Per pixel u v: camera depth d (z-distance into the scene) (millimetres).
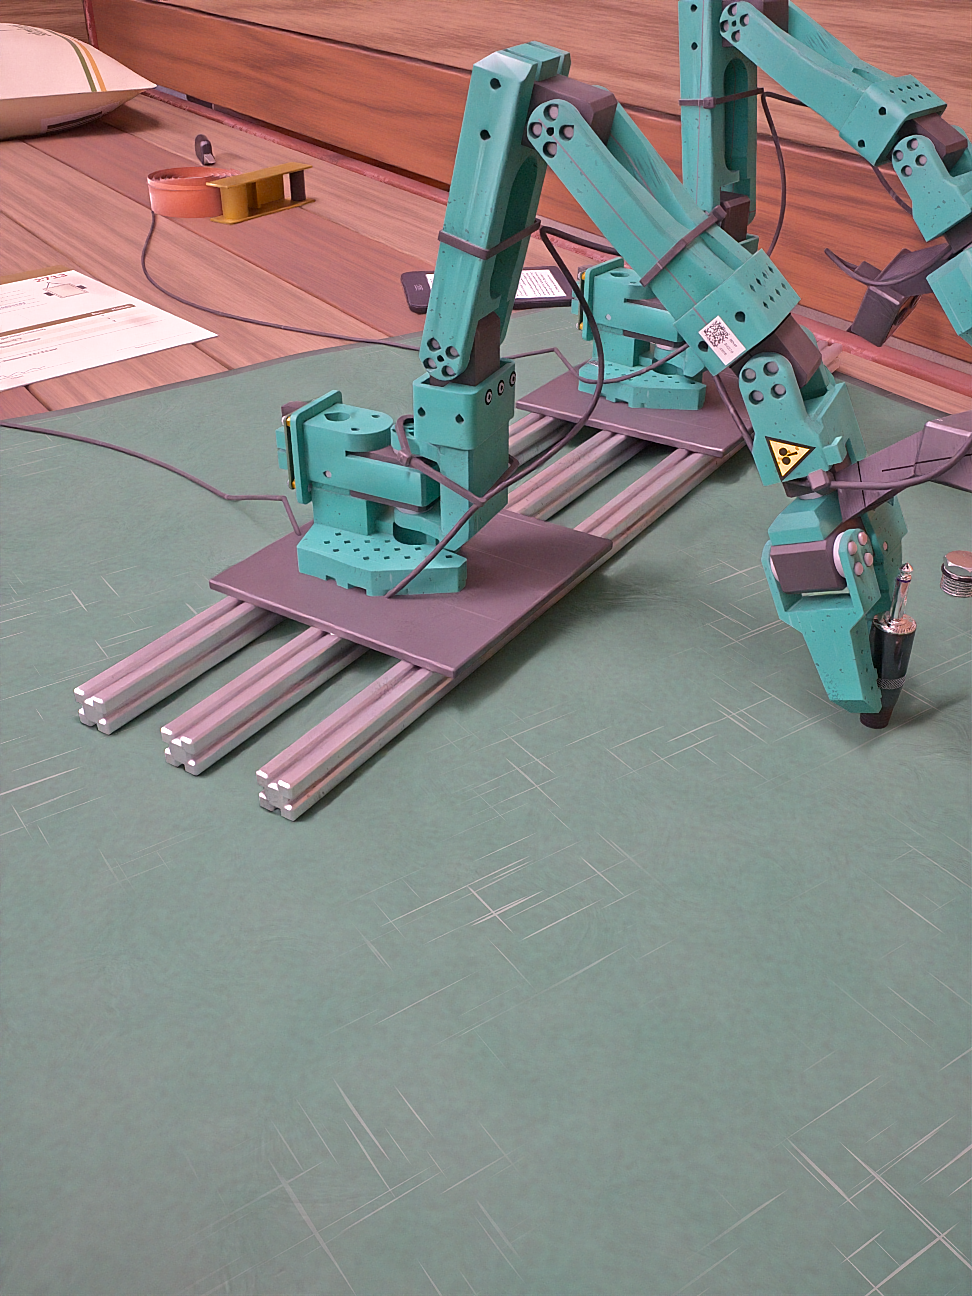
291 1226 379
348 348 1050
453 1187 391
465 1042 438
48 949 475
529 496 762
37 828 534
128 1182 392
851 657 557
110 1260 370
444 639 612
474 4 1338
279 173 1437
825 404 544
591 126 512
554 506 781
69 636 665
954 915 491
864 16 949
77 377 995
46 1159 399
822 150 1039
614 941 479
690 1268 368
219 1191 389
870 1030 443
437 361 584
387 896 500
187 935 481
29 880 507
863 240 1013
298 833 532
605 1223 380
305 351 1048
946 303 703
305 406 655
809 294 1077
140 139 1822
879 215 993
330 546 662
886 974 465
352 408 669
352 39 1561
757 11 722
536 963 470
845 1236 377
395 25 1473
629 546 752
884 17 936
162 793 554
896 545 584
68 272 1240
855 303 1039
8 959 471
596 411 862
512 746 584
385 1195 388
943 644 660
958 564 693
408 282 1188
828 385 557
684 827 535
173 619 680
